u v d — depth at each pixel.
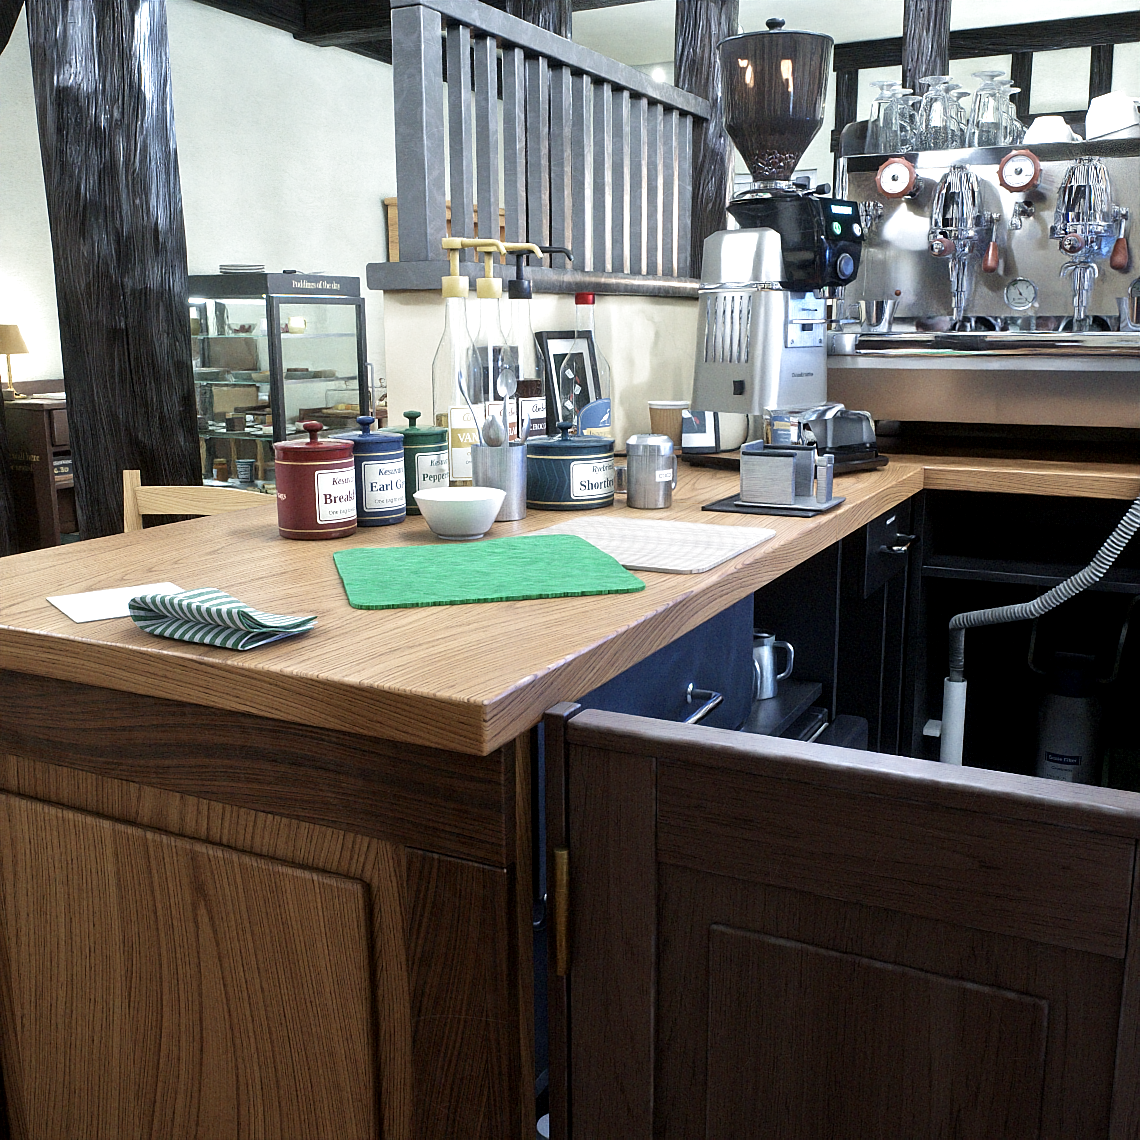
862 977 0.809
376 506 1.497
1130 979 0.725
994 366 2.045
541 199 2.122
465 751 0.823
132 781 1.042
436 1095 0.947
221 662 0.913
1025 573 2.071
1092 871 0.724
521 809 0.890
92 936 1.114
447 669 0.885
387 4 5.578
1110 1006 0.742
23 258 4.628
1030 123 6.709
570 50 2.140
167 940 1.067
